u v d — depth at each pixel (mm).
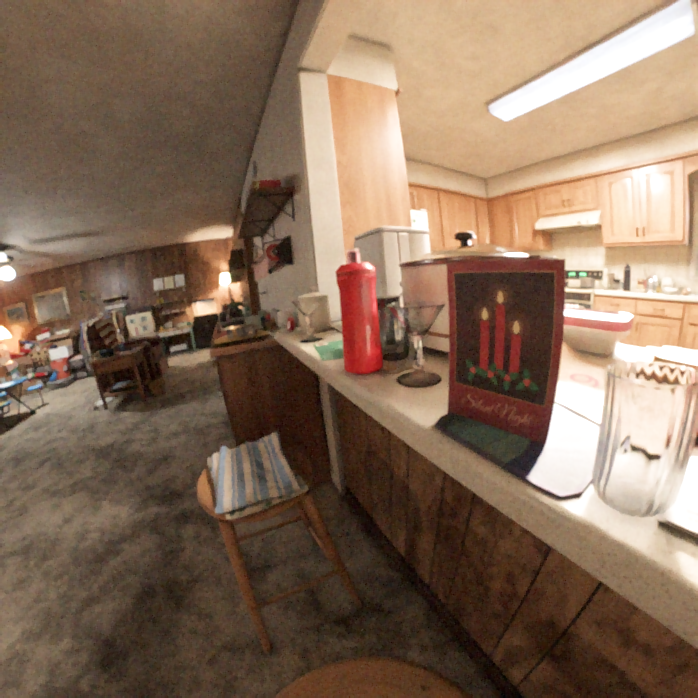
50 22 503
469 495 525
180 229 4260
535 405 228
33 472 1391
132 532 1038
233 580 856
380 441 884
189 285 5614
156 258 5165
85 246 3514
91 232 3003
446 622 630
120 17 594
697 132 1092
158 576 826
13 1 390
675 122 1184
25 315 3974
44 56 610
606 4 586
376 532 1043
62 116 961
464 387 298
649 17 566
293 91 966
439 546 650
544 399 219
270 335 1314
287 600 783
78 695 379
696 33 529
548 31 789
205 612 707
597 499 148
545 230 2715
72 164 1423
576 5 627
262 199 1230
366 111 1072
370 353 488
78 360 4028
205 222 4216
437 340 528
